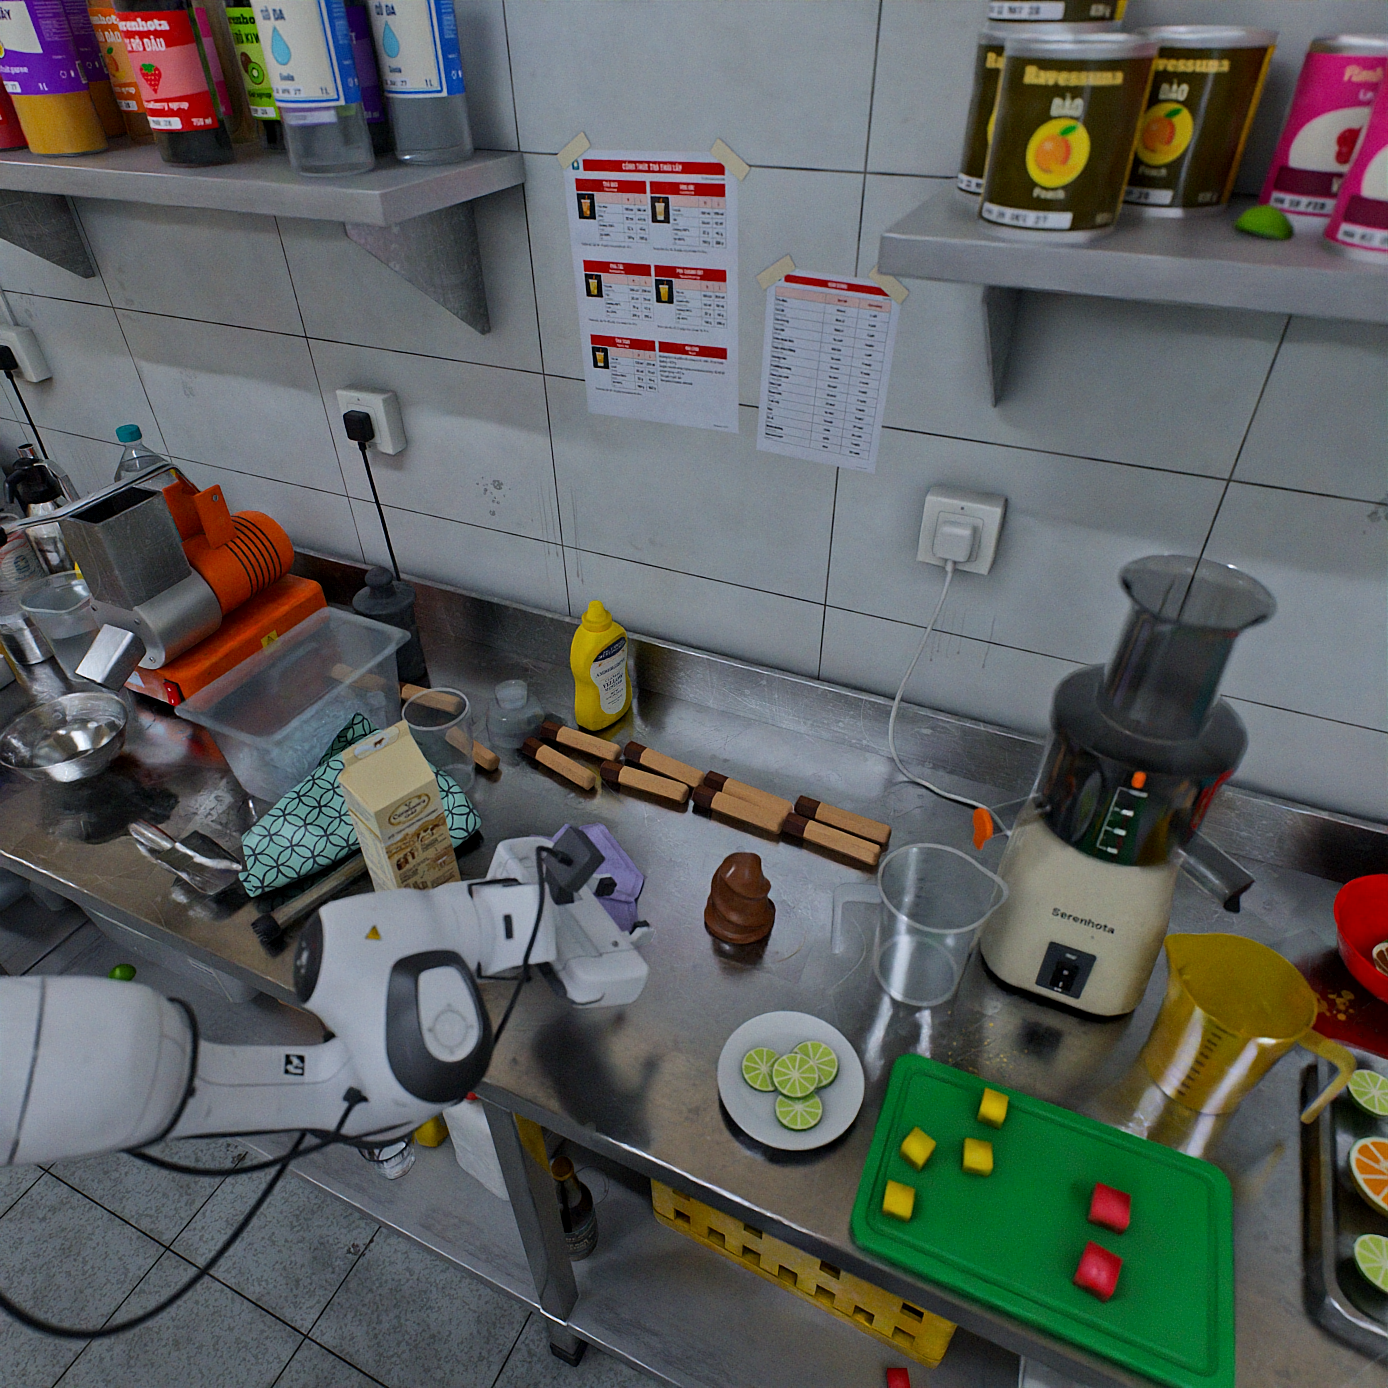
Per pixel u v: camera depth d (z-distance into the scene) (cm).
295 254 125.8
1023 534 104.6
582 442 123.2
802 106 89.7
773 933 104.7
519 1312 145.7
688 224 100.8
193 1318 145.7
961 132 85.3
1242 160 78.0
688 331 107.8
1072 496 99.8
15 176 105.6
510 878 81.2
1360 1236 76.6
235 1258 152.4
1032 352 93.4
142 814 121.1
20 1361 141.5
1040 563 105.7
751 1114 87.0
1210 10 73.6
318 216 91.1
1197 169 71.0
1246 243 66.0
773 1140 84.6
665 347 110.2
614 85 95.9
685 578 128.9
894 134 87.7
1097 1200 78.2
